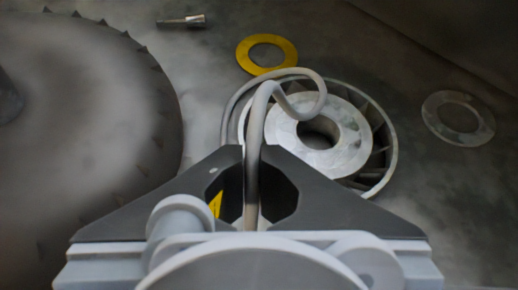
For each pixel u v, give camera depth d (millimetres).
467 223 350
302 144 351
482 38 427
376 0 489
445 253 332
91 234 103
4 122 307
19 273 262
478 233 345
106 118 313
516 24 398
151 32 461
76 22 376
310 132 394
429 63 464
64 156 290
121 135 306
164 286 67
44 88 330
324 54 461
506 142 404
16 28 361
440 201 360
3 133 302
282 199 147
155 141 319
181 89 415
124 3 487
